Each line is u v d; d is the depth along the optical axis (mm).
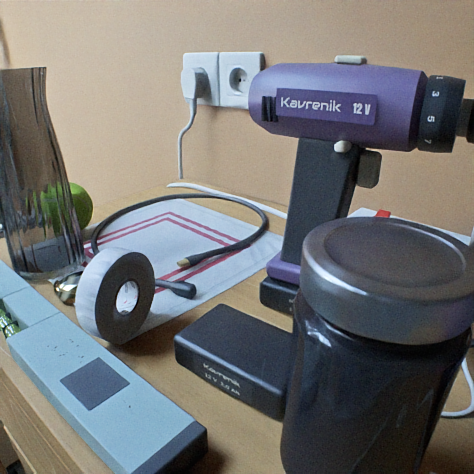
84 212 469
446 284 128
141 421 216
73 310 349
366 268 139
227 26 572
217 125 657
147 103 758
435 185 457
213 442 229
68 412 224
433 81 228
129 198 615
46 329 289
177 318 340
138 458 195
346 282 130
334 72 253
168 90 706
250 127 613
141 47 713
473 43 377
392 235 164
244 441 229
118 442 203
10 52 1102
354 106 244
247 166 646
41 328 290
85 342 277
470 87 394
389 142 250
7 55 1123
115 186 944
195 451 209
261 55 546
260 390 238
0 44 1132
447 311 121
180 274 405
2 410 451
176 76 680
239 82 603
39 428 261
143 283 317
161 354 299
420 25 404
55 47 919
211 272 409
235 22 560
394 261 144
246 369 248
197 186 636
